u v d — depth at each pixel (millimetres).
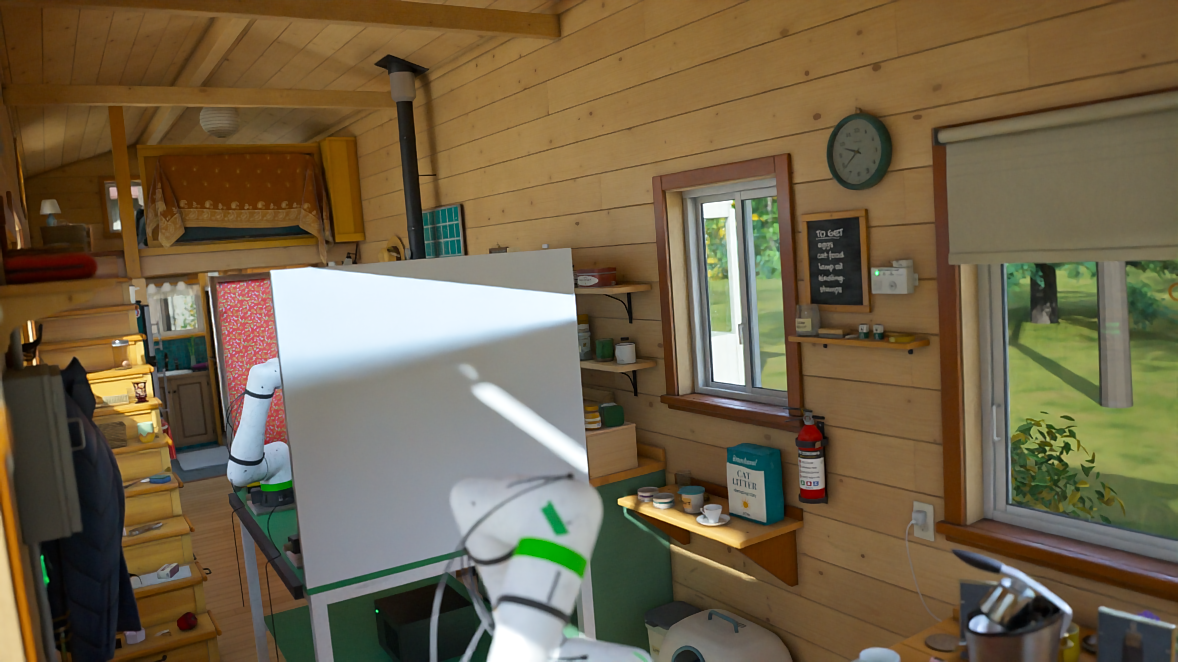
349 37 4923
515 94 4458
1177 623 2023
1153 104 1888
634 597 3667
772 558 3039
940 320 2479
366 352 2686
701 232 3546
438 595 1291
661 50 3425
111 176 8999
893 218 2596
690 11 3253
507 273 2927
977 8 2283
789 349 3003
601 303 4005
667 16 3369
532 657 1314
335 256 6767
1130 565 2107
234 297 3868
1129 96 1970
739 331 3329
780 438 3116
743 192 3269
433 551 2832
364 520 2706
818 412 2946
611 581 3597
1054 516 2367
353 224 6669
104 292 5697
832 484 2928
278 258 6528
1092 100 2060
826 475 2947
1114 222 2021
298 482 2594
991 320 2469
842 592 2943
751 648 3032
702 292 3581
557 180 4207
